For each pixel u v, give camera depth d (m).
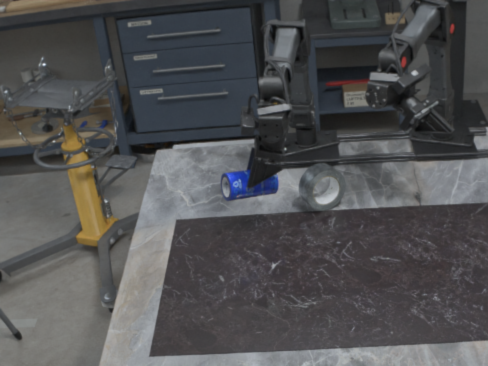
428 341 1.643
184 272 1.922
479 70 4.194
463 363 1.584
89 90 2.862
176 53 3.564
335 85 3.868
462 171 2.164
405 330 1.677
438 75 2.084
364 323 1.709
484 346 1.615
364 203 2.083
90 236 3.346
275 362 1.648
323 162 2.256
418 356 1.615
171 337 1.740
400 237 1.942
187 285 1.880
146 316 1.810
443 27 1.951
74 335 2.992
